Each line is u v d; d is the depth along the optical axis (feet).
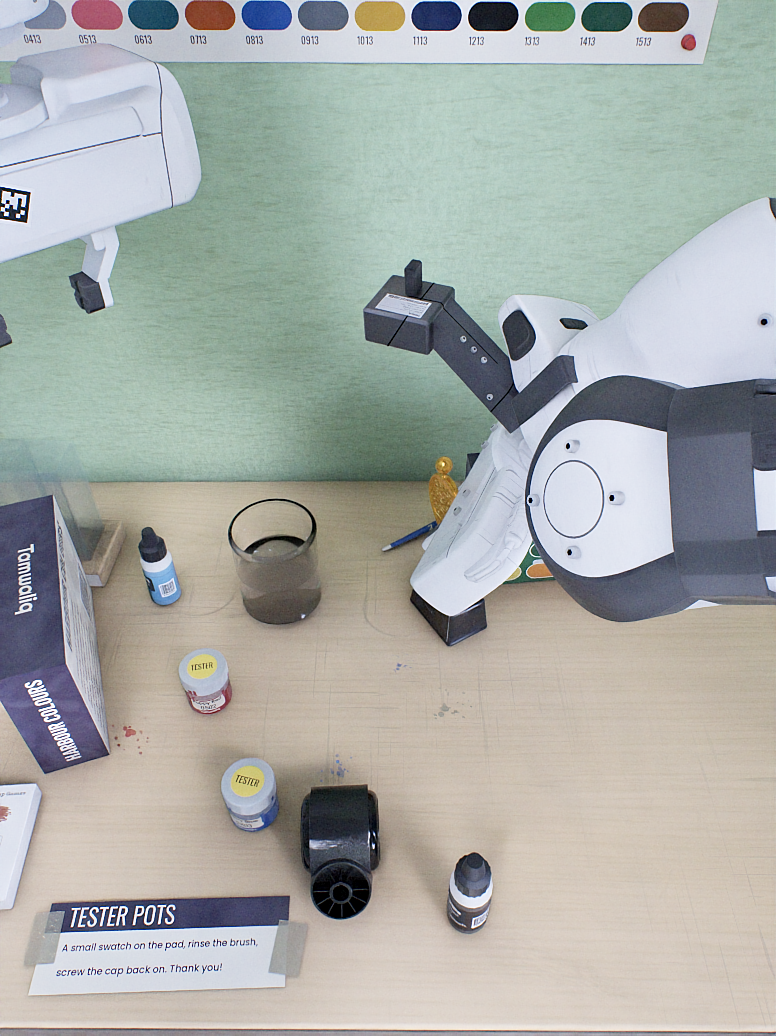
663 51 1.792
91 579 2.281
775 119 1.893
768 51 1.795
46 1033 1.538
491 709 2.002
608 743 1.931
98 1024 1.522
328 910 1.604
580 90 1.854
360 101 1.873
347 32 1.771
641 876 1.705
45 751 1.831
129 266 2.162
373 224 2.076
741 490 0.889
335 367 2.377
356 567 2.350
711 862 1.725
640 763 1.892
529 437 1.514
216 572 2.343
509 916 1.651
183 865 1.733
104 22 1.761
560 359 1.408
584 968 1.579
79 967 1.588
